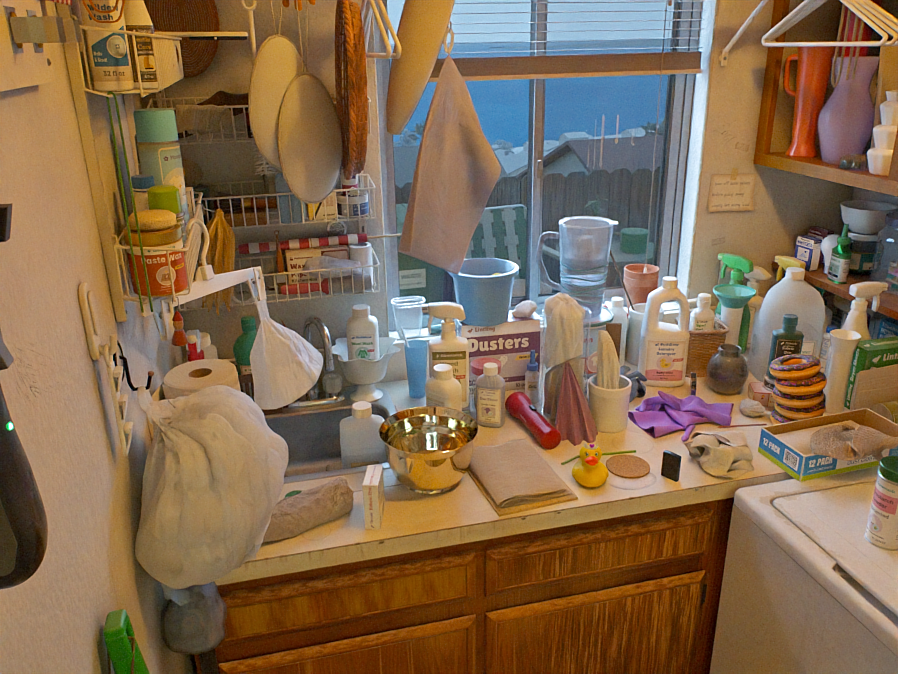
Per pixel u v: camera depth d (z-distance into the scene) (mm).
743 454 1548
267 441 1138
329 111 1448
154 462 1090
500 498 1438
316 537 1370
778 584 1391
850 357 1724
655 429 1674
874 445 1487
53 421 757
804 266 2010
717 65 1930
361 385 1870
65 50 977
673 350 1883
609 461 1585
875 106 1738
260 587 1359
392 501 1472
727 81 1952
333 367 1750
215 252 1396
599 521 1501
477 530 1405
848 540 1328
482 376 1713
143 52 1028
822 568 1268
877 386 1721
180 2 1551
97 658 821
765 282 2200
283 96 1383
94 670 805
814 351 1879
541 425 1657
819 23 1936
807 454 1523
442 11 1390
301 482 1543
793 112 2007
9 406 639
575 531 1495
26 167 760
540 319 2073
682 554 1563
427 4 1375
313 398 1861
